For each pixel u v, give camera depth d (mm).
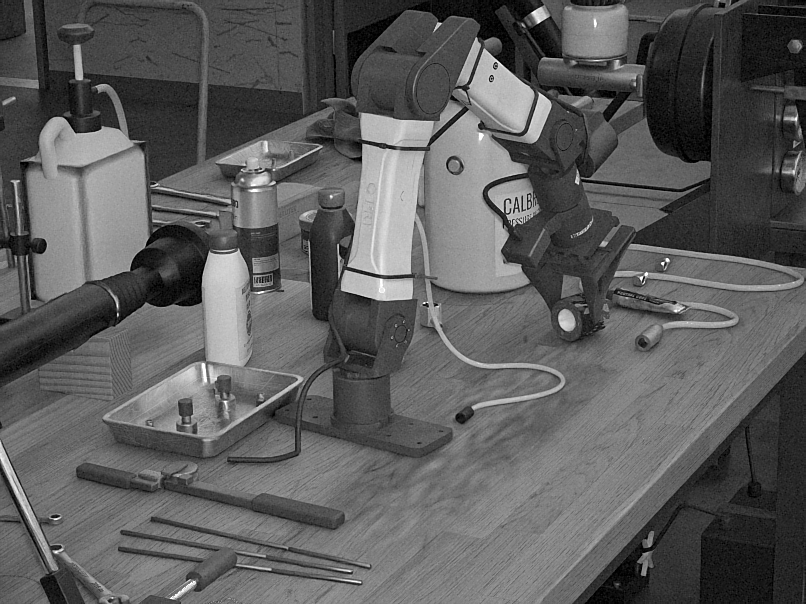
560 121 2368
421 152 2207
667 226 2986
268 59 7692
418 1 8252
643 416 2286
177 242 2665
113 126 7583
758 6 2996
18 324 2393
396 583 1904
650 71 2957
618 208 3271
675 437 2226
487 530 2010
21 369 2372
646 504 2100
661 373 2414
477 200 2666
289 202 3135
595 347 2505
